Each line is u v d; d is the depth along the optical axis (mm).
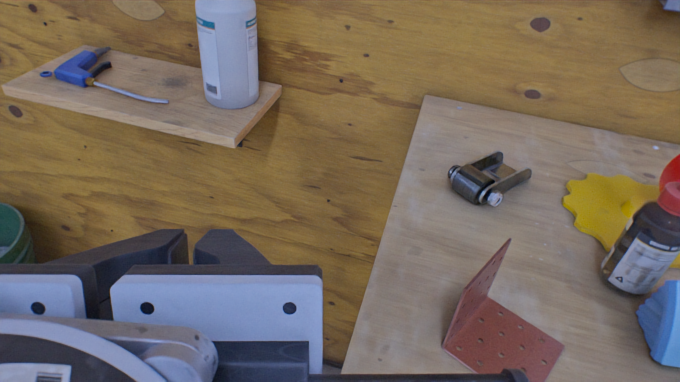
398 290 446
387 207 960
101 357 68
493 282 464
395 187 924
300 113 881
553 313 440
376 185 934
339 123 871
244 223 1107
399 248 491
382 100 819
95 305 103
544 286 466
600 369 397
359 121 857
